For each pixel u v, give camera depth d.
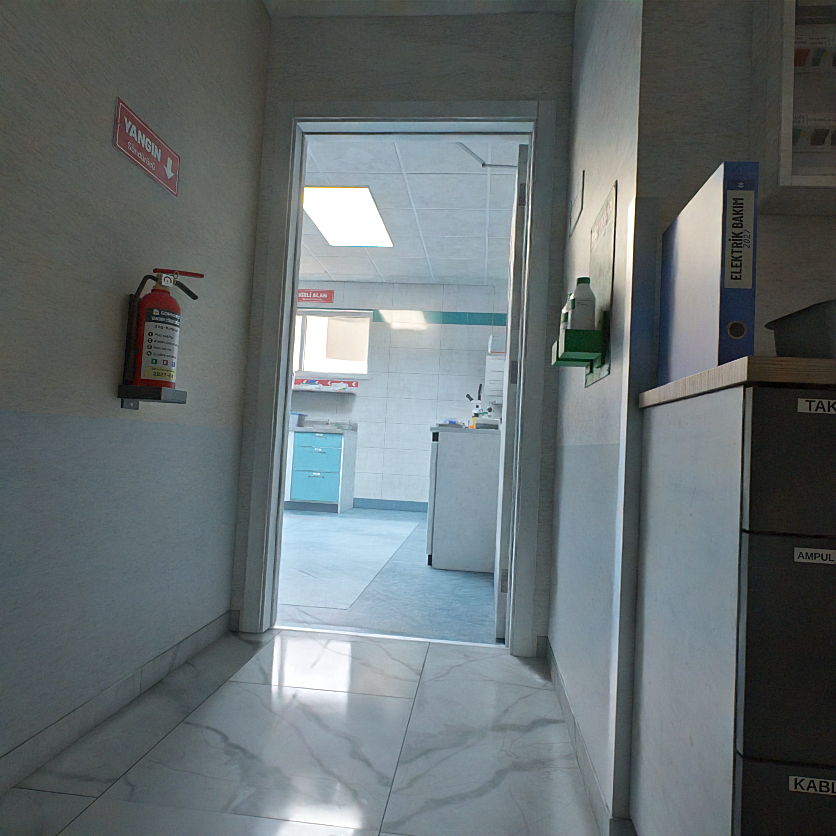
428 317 6.674
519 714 1.658
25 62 1.150
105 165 1.402
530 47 2.256
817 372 0.656
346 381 6.724
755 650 0.657
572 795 1.278
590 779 1.258
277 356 2.277
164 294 1.524
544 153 2.214
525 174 2.389
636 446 1.117
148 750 1.367
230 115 2.046
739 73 1.138
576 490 1.656
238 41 2.080
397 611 2.614
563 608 1.787
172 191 1.691
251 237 2.277
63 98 1.256
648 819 0.965
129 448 1.552
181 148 1.737
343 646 2.130
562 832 1.152
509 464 2.332
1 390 1.132
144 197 1.565
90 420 1.392
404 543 4.425
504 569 2.310
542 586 2.142
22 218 1.162
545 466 2.164
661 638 0.945
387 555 3.913
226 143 2.026
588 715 1.339
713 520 0.760
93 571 1.430
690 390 0.841
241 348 2.235
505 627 2.299
